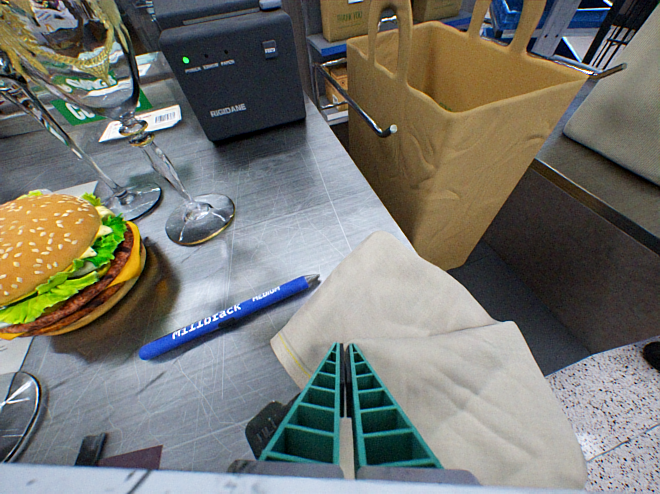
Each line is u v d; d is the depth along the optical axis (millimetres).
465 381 133
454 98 460
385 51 461
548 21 1010
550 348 471
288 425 70
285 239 227
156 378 164
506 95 365
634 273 364
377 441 67
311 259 211
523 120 287
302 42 1845
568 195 415
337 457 60
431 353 134
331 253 213
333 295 165
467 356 138
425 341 139
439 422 127
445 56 449
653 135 358
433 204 353
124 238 200
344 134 613
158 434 145
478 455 121
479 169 330
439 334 162
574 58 1169
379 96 376
